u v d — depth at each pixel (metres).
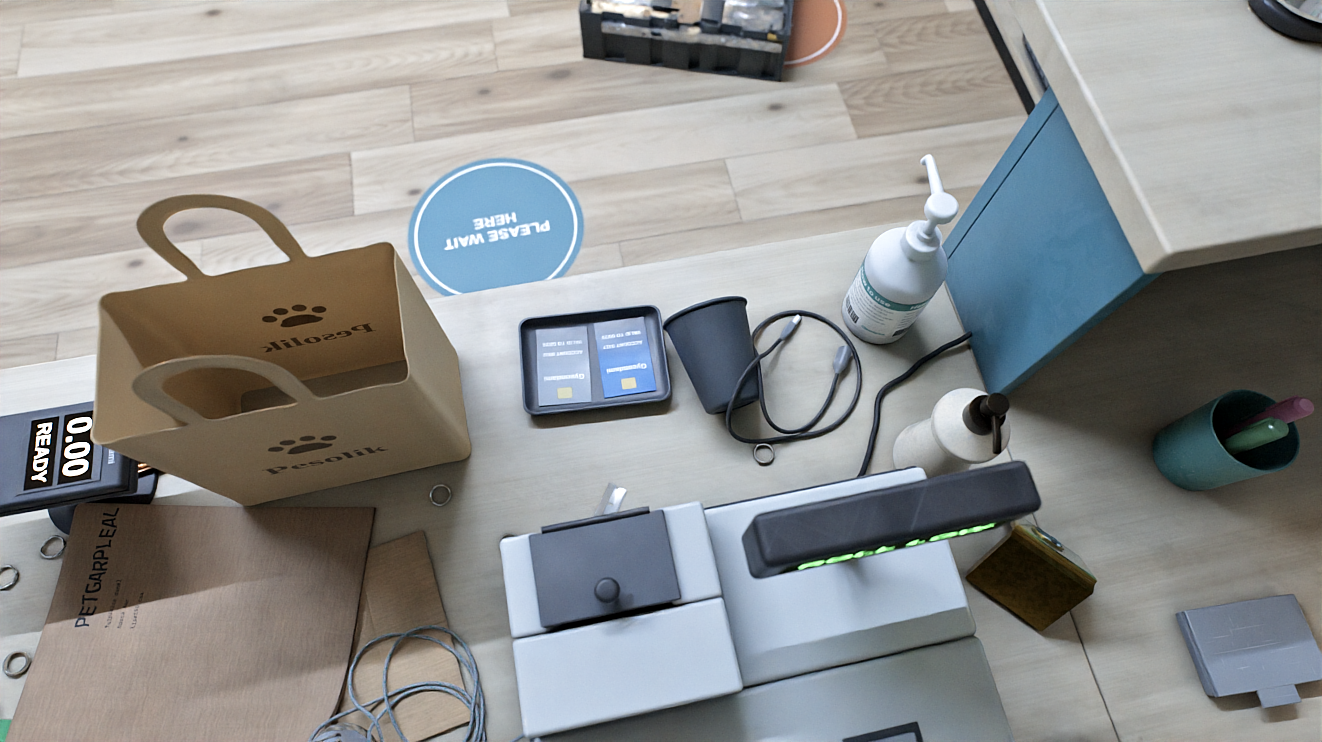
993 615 0.708
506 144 1.826
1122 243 0.558
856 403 0.785
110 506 0.710
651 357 0.794
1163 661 0.696
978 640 0.572
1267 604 0.701
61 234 1.698
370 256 0.610
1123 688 0.686
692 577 0.544
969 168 1.838
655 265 0.841
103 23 1.936
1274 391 0.804
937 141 1.867
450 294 1.666
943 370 0.802
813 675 0.560
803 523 0.451
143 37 1.922
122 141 1.799
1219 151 0.522
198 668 0.663
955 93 1.928
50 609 0.682
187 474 0.617
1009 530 0.739
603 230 1.741
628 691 0.513
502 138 1.832
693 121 1.868
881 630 0.572
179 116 1.832
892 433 0.774
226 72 1.887
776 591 0.581
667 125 1.861
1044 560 0.664
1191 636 0.693
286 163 1.788
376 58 1.918
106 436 0.547
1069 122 0.563
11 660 0.669
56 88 1.852
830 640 0.568
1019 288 0.701
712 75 1.926
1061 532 0.739
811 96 1.909
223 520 0.716
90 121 1.818
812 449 0.765
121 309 0.594
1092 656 0.696
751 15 1.826
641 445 0.761
